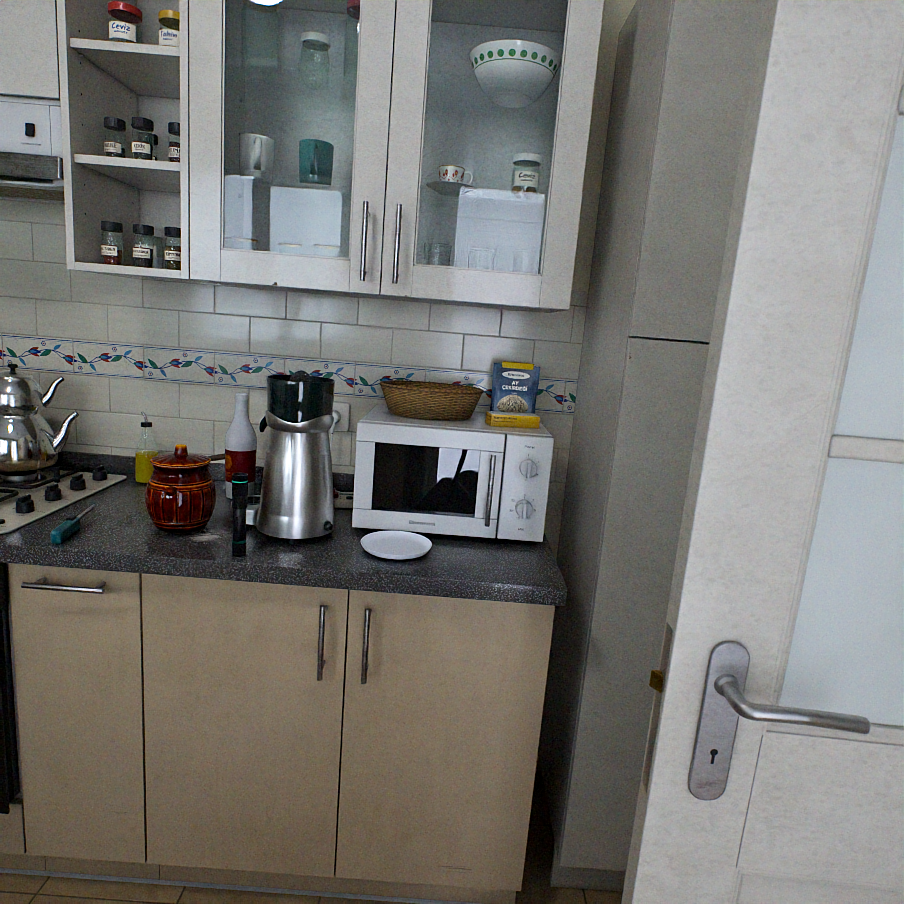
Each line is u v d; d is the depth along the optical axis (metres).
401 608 1.347
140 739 1.414
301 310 1.793
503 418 1.561
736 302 0.632
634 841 0.786
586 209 1.734
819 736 0.720
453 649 1.365
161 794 1.442
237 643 1.366
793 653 0.718
